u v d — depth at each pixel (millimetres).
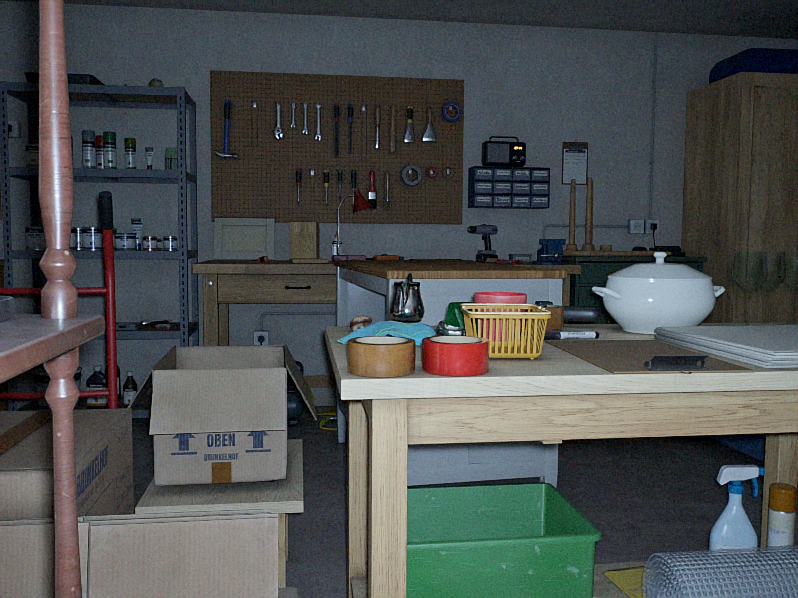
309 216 4250
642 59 4470
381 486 1106
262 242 4152
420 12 4123
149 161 3803
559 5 3981
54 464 547
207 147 4166
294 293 3673
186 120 4139
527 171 4255
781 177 4027
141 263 4168
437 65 4305
